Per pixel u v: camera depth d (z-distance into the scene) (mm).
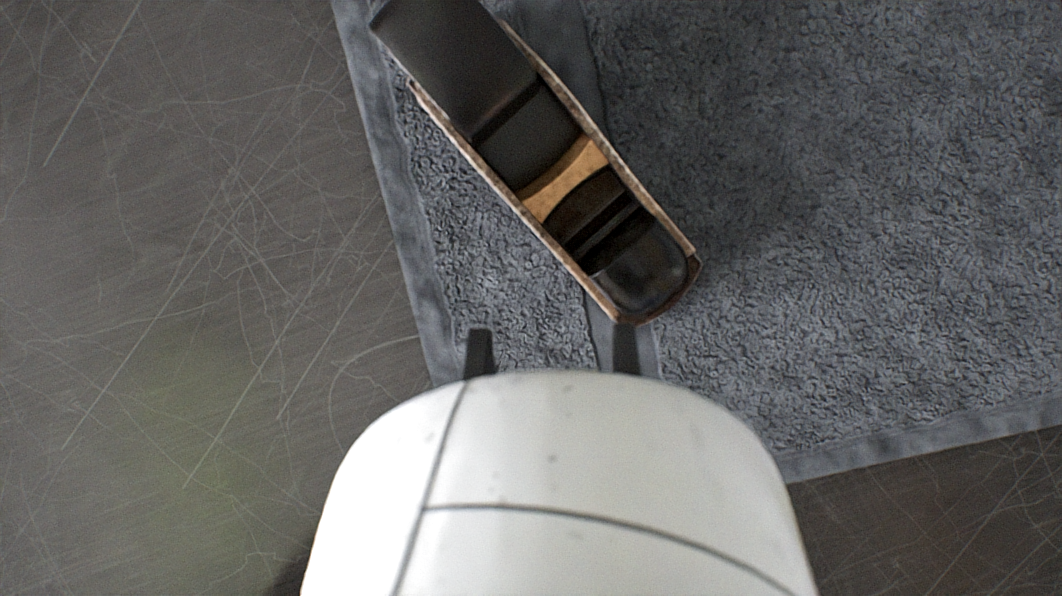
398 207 230
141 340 242
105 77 230
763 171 226
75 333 242
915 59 221
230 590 255
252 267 238
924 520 246
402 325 240
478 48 179
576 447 99
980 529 246
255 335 241
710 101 224
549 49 222
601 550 87
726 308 233
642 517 91
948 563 248
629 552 87
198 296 240
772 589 90
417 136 226
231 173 234
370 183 233
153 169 234
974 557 248
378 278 238
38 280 240
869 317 232
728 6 219
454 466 100
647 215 213
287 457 247
